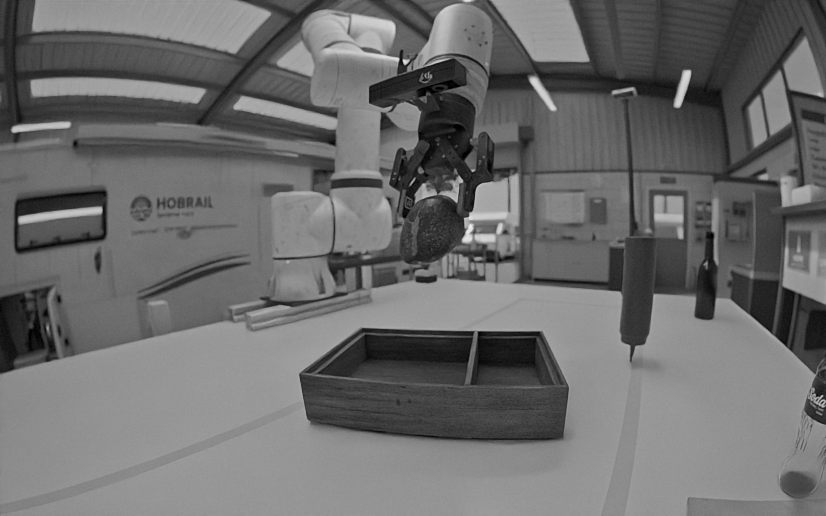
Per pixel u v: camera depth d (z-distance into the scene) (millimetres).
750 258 2802
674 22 3386
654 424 318
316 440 311
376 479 260
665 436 291
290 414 358
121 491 150
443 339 498
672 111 5630
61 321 1203
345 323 782
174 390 364
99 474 152
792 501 129
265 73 5432
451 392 316
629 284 477
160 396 338
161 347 524
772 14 1825
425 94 360
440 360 504
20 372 213
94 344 1478
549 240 6900
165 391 355
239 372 462
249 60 4596
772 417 264
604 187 6627
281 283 801
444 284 1371
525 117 7277
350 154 862
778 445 213
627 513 199
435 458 295
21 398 159
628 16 3704
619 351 559
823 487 125
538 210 7416
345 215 867
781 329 1360
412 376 452
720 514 159
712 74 4269
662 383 415
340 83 431
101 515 110
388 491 245
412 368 480
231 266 2723
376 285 4441
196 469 223
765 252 1386
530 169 7246
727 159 5085
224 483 217
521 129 6940
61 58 1562
